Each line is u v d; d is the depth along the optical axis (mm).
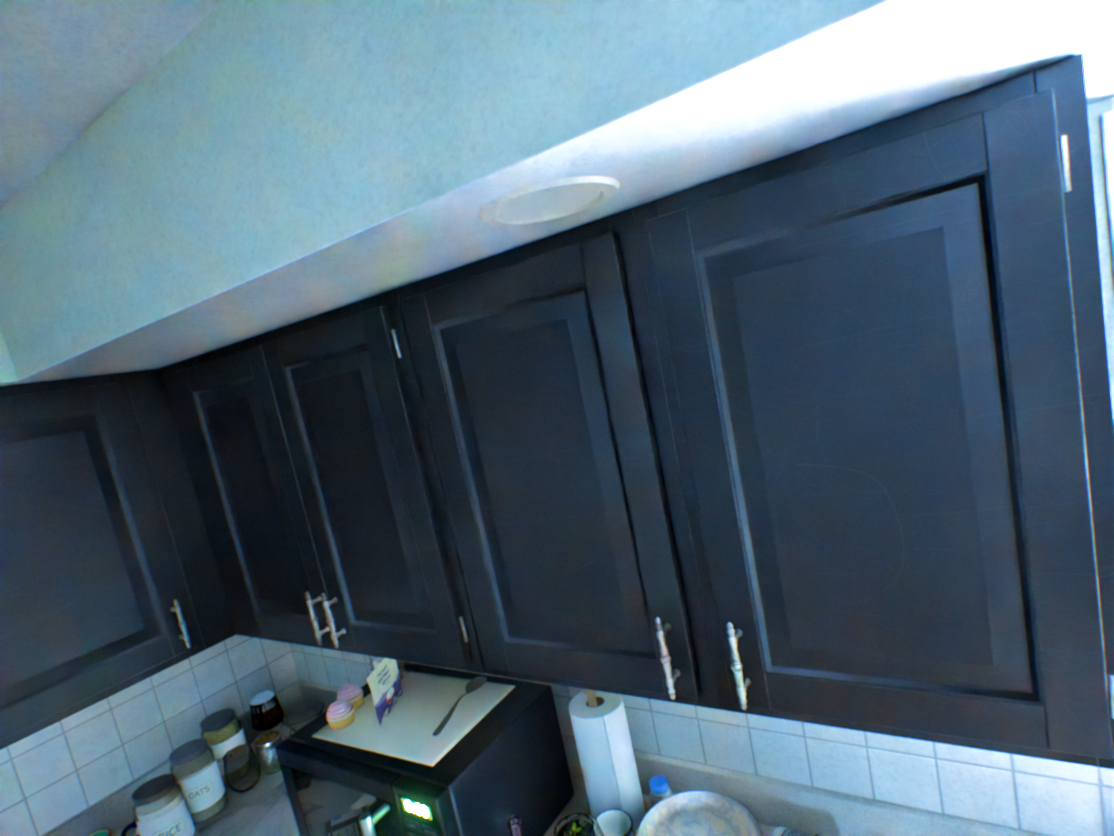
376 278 1004
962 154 634
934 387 693
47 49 768
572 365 939
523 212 751
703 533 881
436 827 1138
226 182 815
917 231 671
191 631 1625
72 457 1451
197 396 1544
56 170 1055
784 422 789
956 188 649
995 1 439
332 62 672
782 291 757
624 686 1017
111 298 1050
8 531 1344
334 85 677
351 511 1306
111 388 1529
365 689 1594
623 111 514
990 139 620
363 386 1201
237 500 1542
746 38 454
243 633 1713
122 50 799
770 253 758
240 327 1231
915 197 668
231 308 1010
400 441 1175
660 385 889
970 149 630
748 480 836
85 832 1646
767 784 1264
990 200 631
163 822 1510
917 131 666
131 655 1508
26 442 1385
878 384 723
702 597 927
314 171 723
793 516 809
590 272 887
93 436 1493
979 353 668
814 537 800
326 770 1307
